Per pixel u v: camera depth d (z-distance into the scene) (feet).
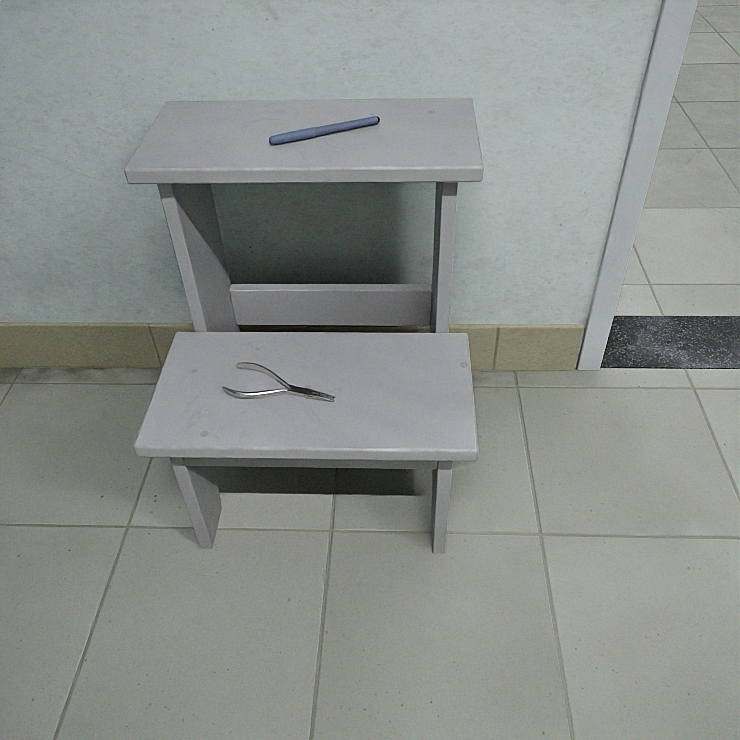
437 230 2.964
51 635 2.995
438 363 2.960
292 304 3.592
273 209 3.472
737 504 3.378
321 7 2.830
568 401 3.909
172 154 2.639
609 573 3.131
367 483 3.536
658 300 4.544
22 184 3.436
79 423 3.899
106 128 3.220
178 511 3.445
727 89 6.955
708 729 2.645
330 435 2.683
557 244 3.541
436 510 3.003
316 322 3.666
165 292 3.855
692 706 2.707
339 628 2.980
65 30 2.933
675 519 3.327
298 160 2.573
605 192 3.334
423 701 2.750
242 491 3.522
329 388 2.870
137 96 3.112
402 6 2.815
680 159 5.928
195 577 3.178
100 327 4.006
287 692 2.791
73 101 3.140
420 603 3.052
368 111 2.870
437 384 2.868
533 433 3.745
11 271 3.801
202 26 2.899
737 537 3.251
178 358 3.032
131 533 3.361
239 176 2.564
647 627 2.943
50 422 3.911
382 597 3.078
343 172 2.535
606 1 2.771
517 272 3.667
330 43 2.924
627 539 3.255
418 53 2.936
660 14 2.779
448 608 3.031
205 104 2.971
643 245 5.008
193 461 2.845
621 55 2.907
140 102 3.130
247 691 2.799
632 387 3.980
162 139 2.736
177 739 2.675
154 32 2.923
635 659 2.847
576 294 3.747
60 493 3.549
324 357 3.009
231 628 2.995
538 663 2.846
